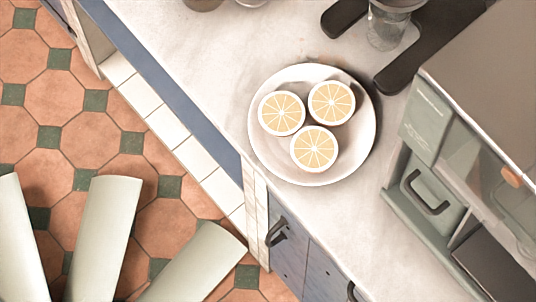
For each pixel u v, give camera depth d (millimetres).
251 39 1959
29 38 2934
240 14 1972
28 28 2942
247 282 2749
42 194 2814
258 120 1900
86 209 2785
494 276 1782
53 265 2762
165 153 2844
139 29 1965
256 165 1894
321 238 1858
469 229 1797
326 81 1890
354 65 1945
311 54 1951
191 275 2682
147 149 2847
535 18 1393
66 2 2529
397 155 1673
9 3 2963
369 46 1955
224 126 1914
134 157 2841
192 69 1943
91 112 2876
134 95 2781
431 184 1685
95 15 2424
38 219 2796
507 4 1399
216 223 2792
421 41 1933
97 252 2699
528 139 1348
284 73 1920
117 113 2875
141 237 2782
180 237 2782
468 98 1363
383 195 1839
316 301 2456
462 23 1943
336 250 1852
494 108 1360
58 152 2845
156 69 2388
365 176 1888
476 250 1794
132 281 2751
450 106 1376
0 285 2714
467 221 1670
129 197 2724
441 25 1942
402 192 1831
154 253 2770
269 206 2174
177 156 2736
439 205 1676
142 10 1975
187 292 2659
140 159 2839
